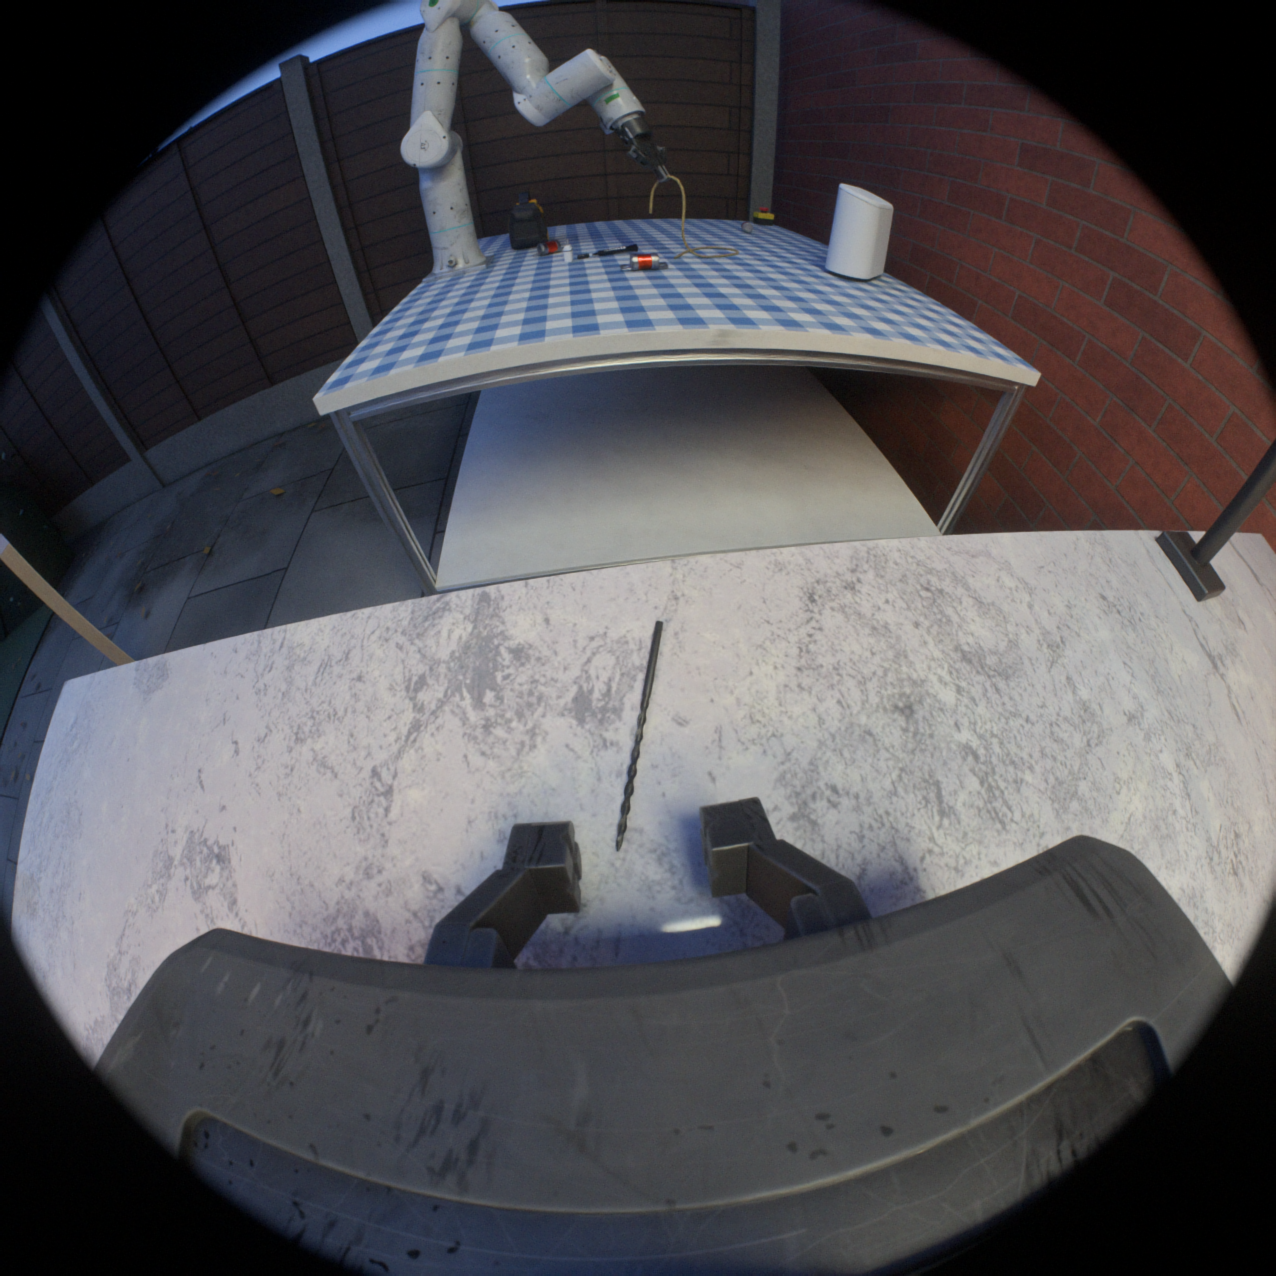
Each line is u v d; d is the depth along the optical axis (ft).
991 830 0.394
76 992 0.226
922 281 2.944
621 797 0.447
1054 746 0.436
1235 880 0.255
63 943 0.262
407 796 0.448
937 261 2.648
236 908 0.362
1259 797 0.304
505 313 2.120
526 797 0.448
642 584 0.593
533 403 4.475
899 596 0.571
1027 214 1.554
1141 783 0.385
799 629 0.547
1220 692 0.432
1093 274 1.341
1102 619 0.538
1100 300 1.393
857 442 3.954
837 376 4.975
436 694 0.516
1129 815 0.366
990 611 0.553
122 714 0.501
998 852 0.379
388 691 0.519
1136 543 0.647
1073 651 0.509
